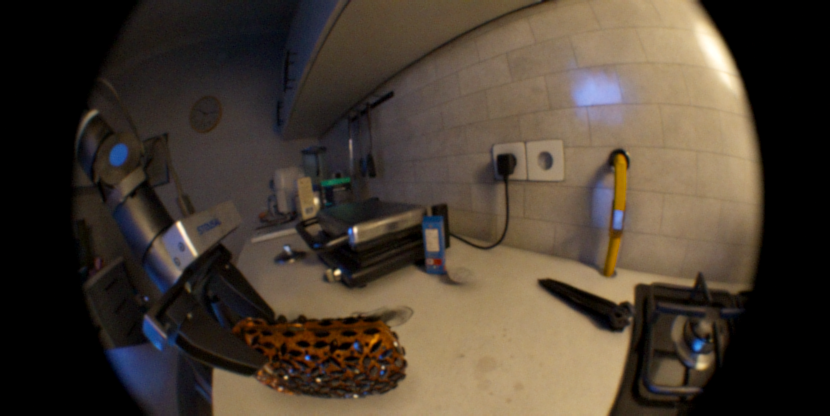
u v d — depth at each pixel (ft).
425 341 0.749
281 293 1.127
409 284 1.218
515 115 1.315
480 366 0.581
